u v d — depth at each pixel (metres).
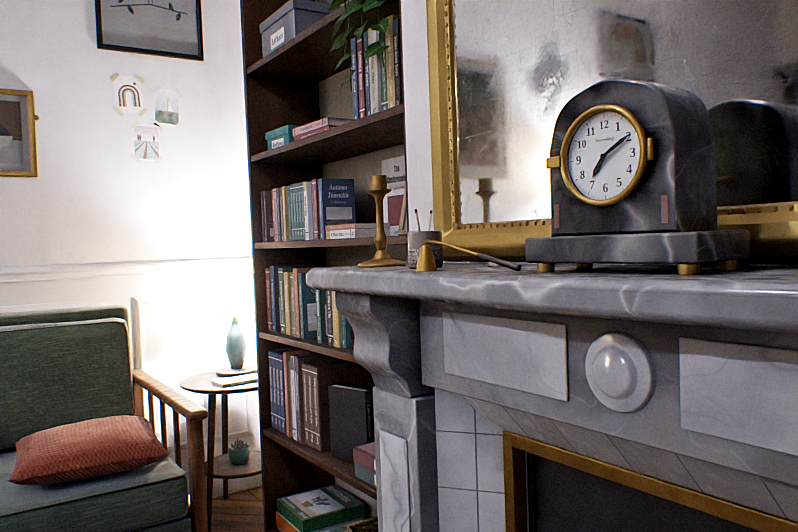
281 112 2.352
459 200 1.268
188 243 2.823
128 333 2.476
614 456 0.954
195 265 2.825
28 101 2.473
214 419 2.539
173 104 2.779
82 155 2.590
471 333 1.066
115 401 2.331
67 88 2.557
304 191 2.027
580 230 0.796
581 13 1.002
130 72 2.684
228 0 2.904
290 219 2.132
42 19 2.507
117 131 2.660
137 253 2.709
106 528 1.796
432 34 1.269
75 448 1.828
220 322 2.900
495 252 1.160
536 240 0.833
